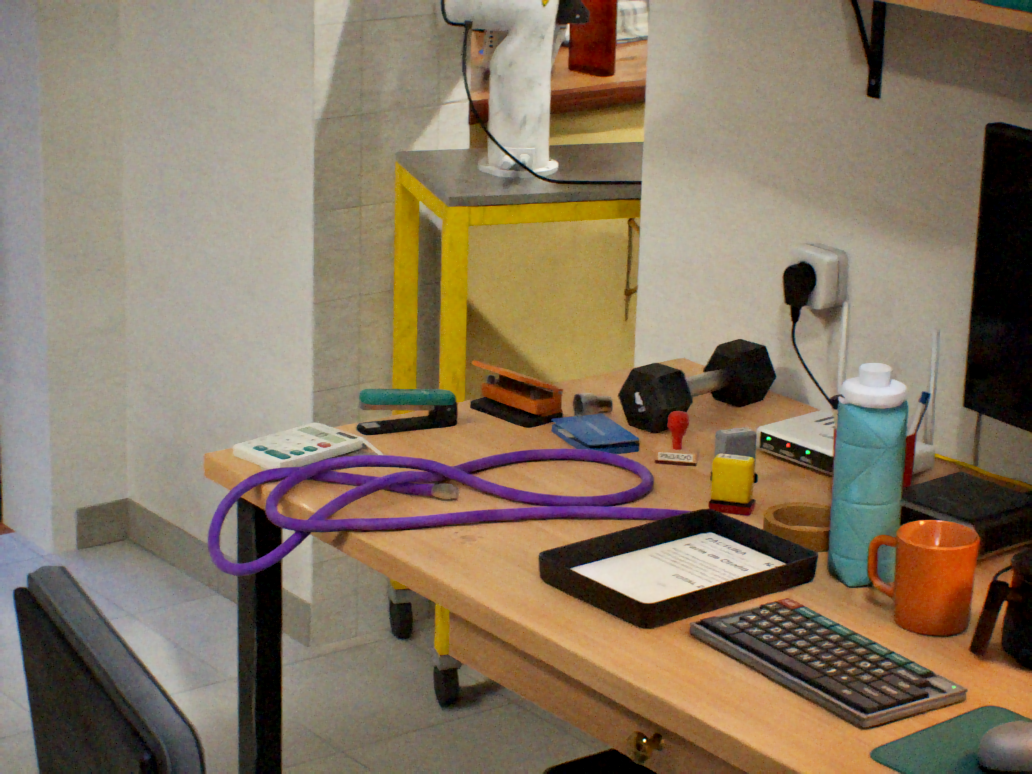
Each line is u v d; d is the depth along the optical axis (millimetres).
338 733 4171
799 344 3388
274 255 4384
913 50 3145
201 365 4640
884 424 2725
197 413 4679
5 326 4874
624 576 2767
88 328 4797
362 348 4395
